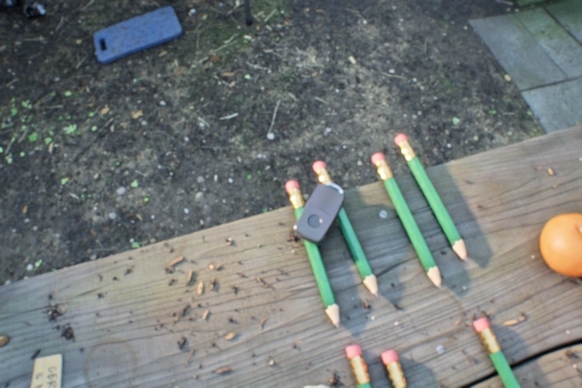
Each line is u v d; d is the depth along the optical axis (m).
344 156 1.366
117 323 0.349
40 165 1.354
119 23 1.661
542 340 0.338
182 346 0.340
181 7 1.739
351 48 1.607
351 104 1.473
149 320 0.351
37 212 1.269
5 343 0.339
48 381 0.322
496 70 1.560
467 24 1.693
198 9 1.728
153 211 1.269
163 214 1.263
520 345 0.336
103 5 1.768
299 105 1.471
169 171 1.339
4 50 1.636
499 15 1.732
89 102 1.486
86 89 1.517
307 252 0.380
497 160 0.427
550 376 0.324
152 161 1.357
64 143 1.392
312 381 0.327
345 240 0.385
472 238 0.385
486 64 1.572
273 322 0.350
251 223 0.394
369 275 0.358
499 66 1.573
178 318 0.352
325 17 1.697
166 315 0.353
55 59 1.604
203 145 1.389
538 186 0.412
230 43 1.622
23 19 1.733
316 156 1.367
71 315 0.351
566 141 0.440
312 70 1.553
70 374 0.326
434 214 0.397
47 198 1.293
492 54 1.606
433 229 0.390
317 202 0.376
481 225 0.392
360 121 1.436
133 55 1.599
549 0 1.783
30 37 1.676
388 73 1.541
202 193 1.300
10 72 1.575
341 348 0.339
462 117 1.441
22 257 1.195
